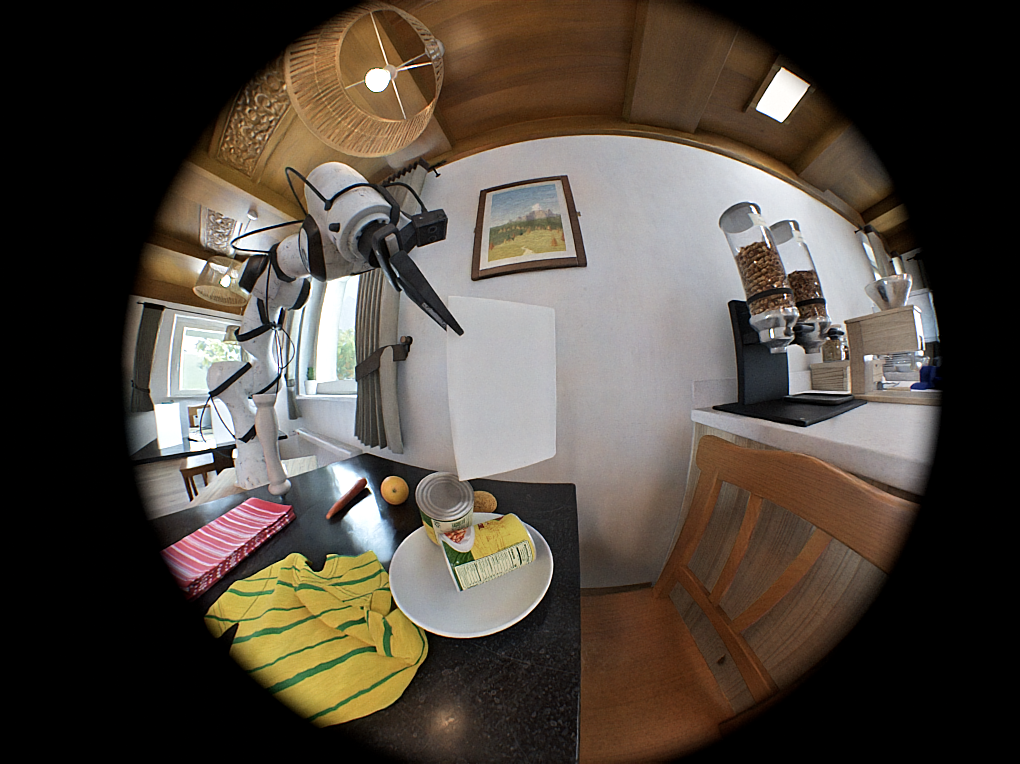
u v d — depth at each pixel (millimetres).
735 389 444
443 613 101
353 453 644
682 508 468
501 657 66
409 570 144
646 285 528
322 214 105
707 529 316
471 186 657
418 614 86
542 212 573
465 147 654
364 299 601
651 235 519
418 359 665
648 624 170
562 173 579
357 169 610
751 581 119
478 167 658
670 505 495
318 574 81
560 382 574
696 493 272
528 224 582
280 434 537
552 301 581
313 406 867
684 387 503
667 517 493
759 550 140
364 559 143
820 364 287
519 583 156
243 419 184
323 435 789
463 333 188
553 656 67
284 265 172
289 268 182
